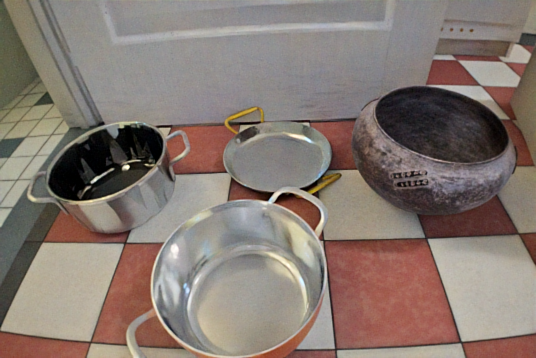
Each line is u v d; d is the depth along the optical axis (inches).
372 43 27.47
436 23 25.78
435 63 42.93
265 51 28.29
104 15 25.76
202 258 21.81
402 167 19.13
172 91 31.42
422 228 23.77
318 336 18.58
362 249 22.64
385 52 28.04
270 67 29.44
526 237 22.29
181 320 18.87
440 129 26.77
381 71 29.46
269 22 26.77
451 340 17.76
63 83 31.35
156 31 27.31
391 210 24.99
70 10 25.11
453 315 18.84
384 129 27.49
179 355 18.15
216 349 18.19
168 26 26.97
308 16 26.28
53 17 27.18
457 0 38.00
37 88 45.31
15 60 42.94
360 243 23.00
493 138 23.02
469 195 18.28
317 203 19.67
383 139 20.32
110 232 23.97
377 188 21.52
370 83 30.44
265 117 33.62
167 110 33.12
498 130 22.27
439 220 24.02
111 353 18.27
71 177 26.32
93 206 21.40
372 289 20.47
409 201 20.02
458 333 18.11
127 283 21.65
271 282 21.07
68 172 25.93
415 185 18.72
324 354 17.83
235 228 21.99
